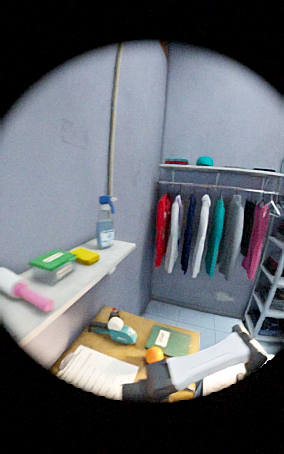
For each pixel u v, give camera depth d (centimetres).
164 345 72.1
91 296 84.0
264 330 148.3
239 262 178.5
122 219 108.6
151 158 150.3
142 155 127.5
